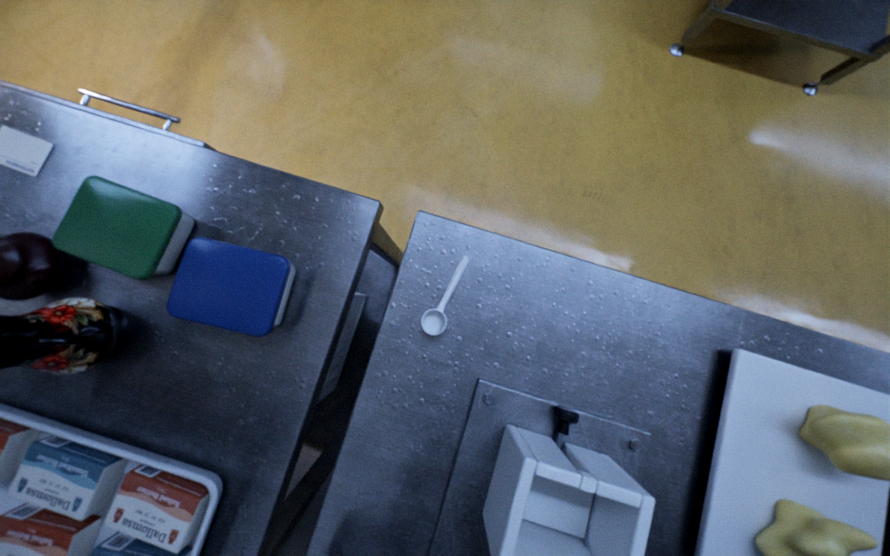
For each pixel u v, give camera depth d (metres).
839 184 1.472
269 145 1.441
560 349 0.494
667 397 0.489
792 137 1.496
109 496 0.463
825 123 1.508
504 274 0.507
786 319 1.391
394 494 0.464
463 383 0.485
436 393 0.483
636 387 0.490
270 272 0.466
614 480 0.378
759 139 1.491
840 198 1.463
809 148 1.491
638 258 1.411
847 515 0.449
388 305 0.498
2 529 0.428
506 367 0.489
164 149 0.542
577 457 0.419
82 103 0.649
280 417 0.493
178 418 0.490
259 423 0.491
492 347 0.493
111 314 0.473
